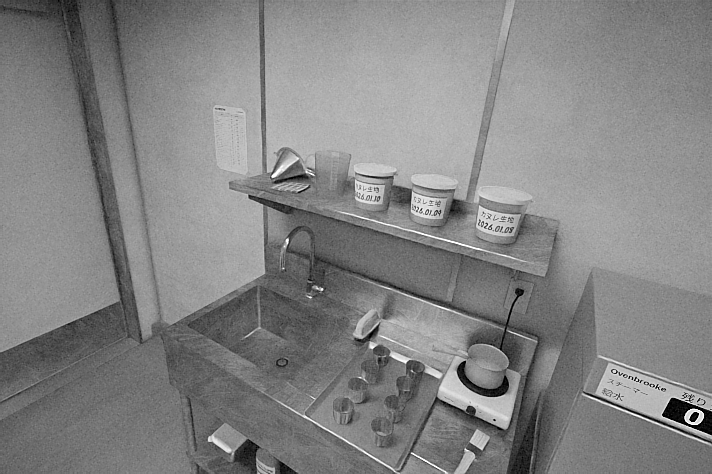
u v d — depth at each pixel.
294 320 1.629
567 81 0.984
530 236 1.070
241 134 1.653
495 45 1.044
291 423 1.090
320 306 1.557
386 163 1.329
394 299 1.443
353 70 1.287
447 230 1.066
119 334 2.473
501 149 1.118
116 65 1.930
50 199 1.936
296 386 1.143
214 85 1.648
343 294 1.573
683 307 0.852
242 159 1.697
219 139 1.735
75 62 1.863
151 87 1.877
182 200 2.031
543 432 1.014
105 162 2.006
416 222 1.104
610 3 0.894
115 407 2.010
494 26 1.032
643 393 0.649
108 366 2.279
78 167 2.010
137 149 2.106
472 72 1.095
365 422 1.039
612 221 1.027
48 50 1.772
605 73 0.938
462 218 1.177
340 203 1.230
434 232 1.044
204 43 1.604
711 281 0.954
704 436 0.621
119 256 2.254
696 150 0.894
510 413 1.031
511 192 1.015
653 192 0.961
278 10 1.368
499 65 1.052
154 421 1.948
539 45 0.992
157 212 2.196
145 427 1.912
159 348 2.457
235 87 1.588
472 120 1.136
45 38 1.751
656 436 0.660
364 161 1.373
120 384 2.157
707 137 0.877
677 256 0.975
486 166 1.155
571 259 1.110
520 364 1.253
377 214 1.153
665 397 0.633
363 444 0.975
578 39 0.946
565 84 0.988
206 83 1.670
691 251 0.957
